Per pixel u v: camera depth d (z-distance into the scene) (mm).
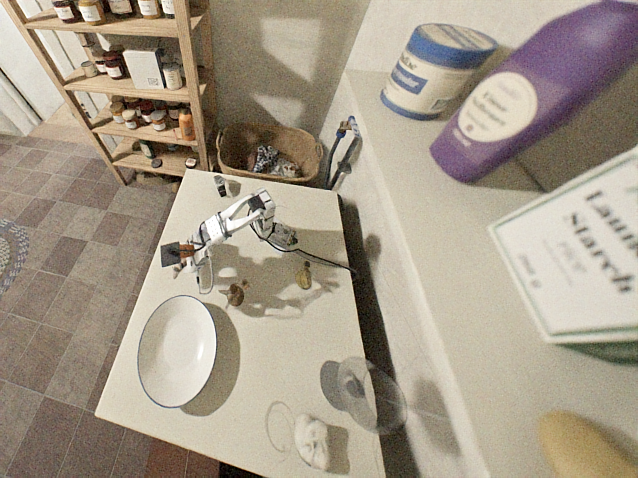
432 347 204
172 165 1555
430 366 440
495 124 250
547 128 221
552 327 193
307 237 694
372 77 494
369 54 862
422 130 378
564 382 179
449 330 202
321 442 408
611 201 173
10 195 1749
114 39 1263
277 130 1335
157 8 906
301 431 427
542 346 194
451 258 243
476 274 232
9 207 1678
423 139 363
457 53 312
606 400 172
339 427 442
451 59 320
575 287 183
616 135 242
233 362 508
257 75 1244
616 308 161
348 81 488
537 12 328
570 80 199
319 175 1355
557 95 206
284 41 1088
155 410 462
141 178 1766
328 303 578
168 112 1429
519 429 164
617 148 241
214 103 1374
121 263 1395
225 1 1016
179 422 451
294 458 418
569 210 196
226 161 1333
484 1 413
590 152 260
